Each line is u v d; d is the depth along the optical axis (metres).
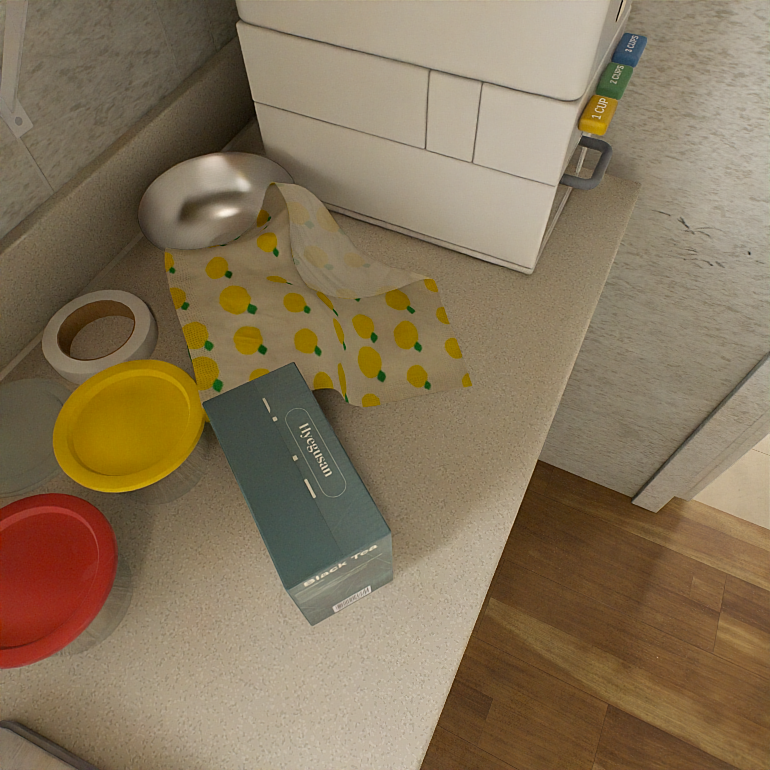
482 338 0.607
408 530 0.499
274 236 0.586
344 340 0.562
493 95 0.499
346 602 0.454
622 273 0.910
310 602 0.401
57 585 0.407
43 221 0.572
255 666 0.445
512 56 0.466
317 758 0.413
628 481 1.379
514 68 0.473
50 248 0.591
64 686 0.440
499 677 1.224
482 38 0.465
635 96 0.696
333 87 0.565
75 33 0.550
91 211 0.620
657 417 1.146
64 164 0.590
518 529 1.393
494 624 1.280
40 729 0.426
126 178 0.647
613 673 1.224
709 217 0.774
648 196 0.789
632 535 1.380
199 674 0.443
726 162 0.709
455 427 0.552
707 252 0.815
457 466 0.530
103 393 0.492
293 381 0.434
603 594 1.309
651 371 1.052
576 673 1.226
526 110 0.496
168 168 0.700
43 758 0.398
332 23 0.513
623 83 0.524
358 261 0.642
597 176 0.593
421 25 0.479
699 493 1.432
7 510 0.432
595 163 0.786
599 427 1.260
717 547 1.361
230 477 0.529
